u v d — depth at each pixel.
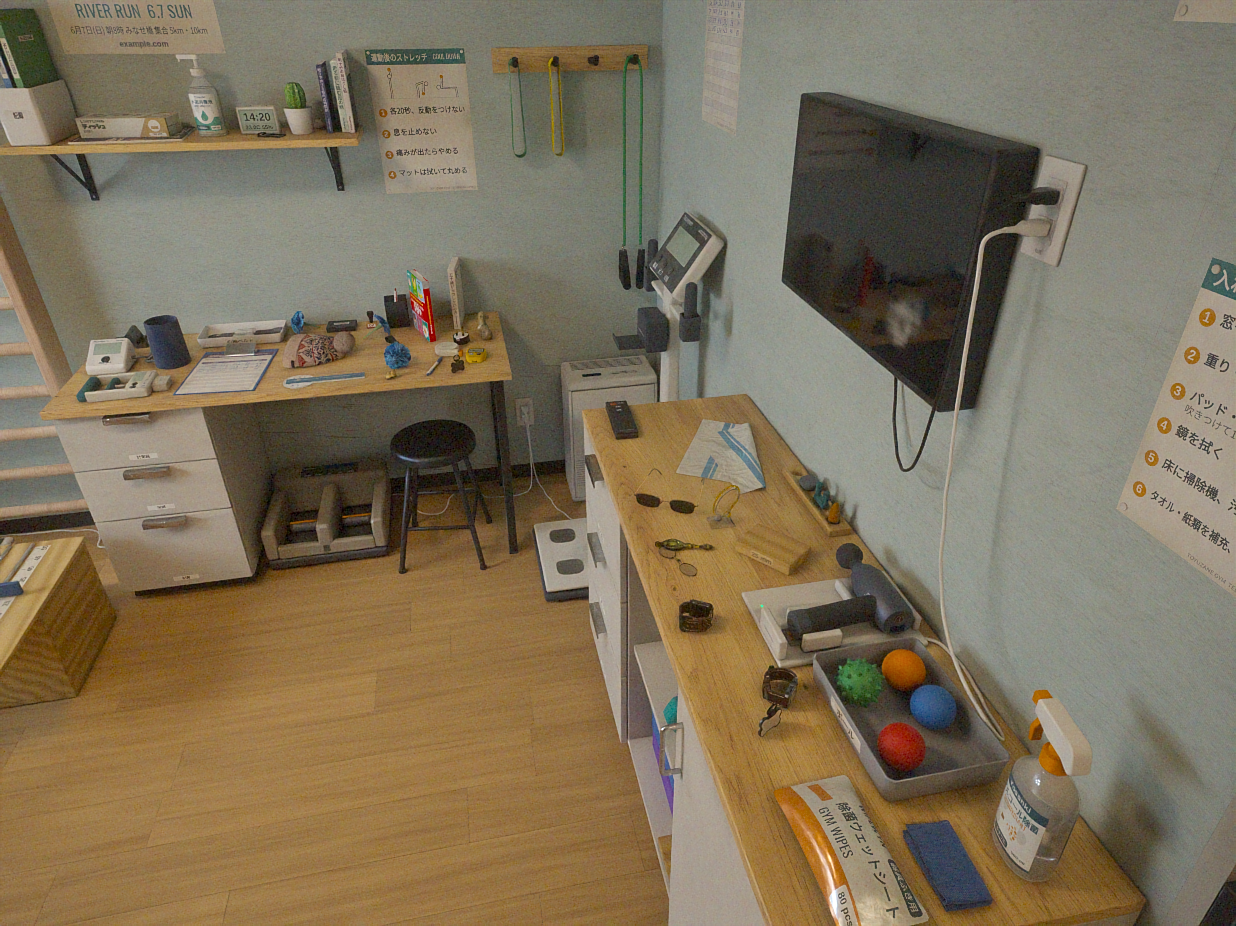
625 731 2.042
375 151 2.604
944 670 1.291
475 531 2.740
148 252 2.623
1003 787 1.107
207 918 1.773
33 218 2.515
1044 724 0.937
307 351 2.538
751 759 1.146
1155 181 0.859
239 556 2.639
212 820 1.975
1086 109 0.938
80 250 2.583
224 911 1.785
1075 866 1.012
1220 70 0.780
